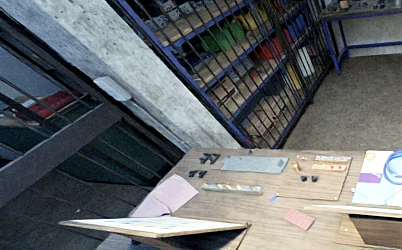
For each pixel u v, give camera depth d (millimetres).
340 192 1005
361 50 3613
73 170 2349
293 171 1126
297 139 2562
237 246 905
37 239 2182
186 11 1746
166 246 814
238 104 1906
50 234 2198
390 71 3225
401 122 2481
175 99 1374
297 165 1093
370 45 3453
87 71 1143
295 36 2707
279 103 2604
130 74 1164
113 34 1095
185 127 1439
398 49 3505
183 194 1149
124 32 1133
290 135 2628
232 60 1822
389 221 619
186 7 1745
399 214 559
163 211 1075
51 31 982
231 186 1094
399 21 3188
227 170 1205
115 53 1105
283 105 2679
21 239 2213
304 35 2773
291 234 915
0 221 2427
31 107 1779
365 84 3101
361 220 646
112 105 1302
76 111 1854
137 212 1117
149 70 1241
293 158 1200
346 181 1047
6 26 968
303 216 947
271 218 979
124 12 1151
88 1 1011
